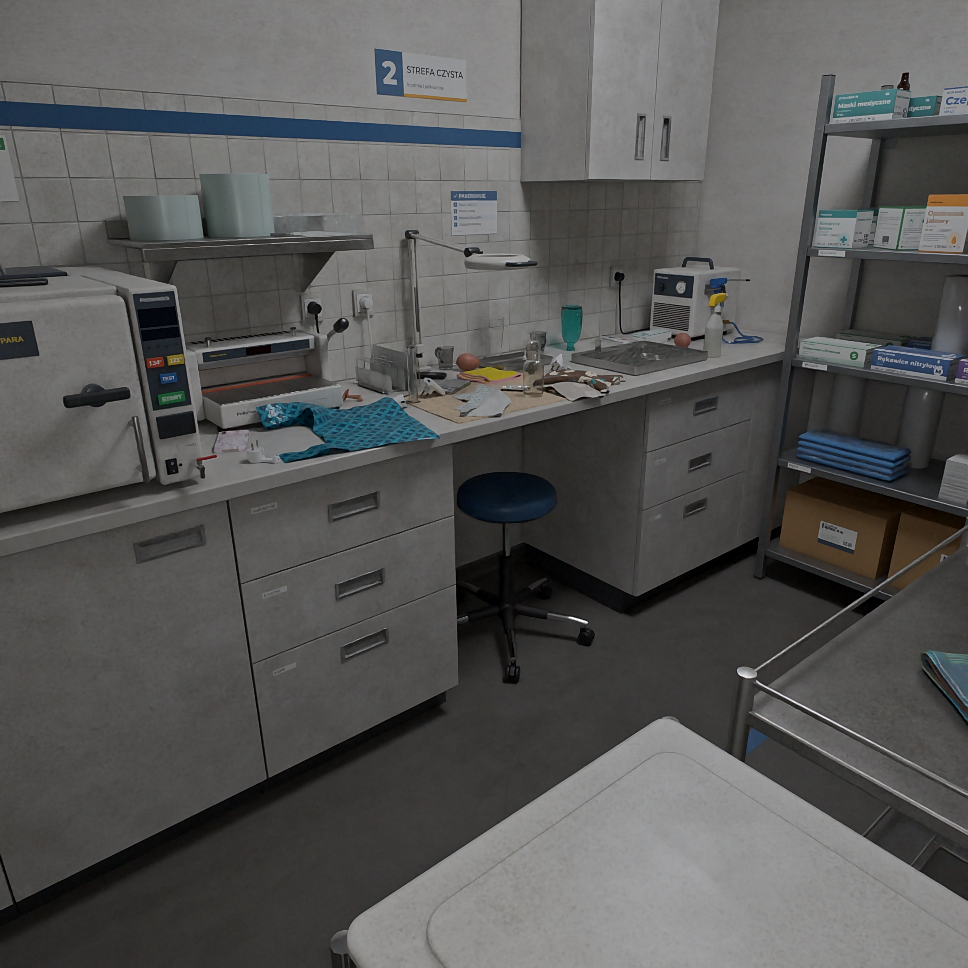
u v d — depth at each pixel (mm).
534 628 2672
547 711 2240
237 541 1621
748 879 613
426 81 2308
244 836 1810
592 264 2974
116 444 1408
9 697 1410
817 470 2694
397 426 1875
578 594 2898
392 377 2288
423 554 1973
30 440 1314
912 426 2650
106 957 1524
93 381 1353
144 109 1844
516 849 652
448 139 2405
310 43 2058
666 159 2597
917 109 2452
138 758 1613
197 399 1911
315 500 1718
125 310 1357
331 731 1939
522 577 3032
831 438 2715
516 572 3073
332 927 1582
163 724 1629
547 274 2837
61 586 1415
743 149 3082
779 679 983
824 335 3001
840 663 1015
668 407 2484
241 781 1802
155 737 1625
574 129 2392
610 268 3041
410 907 600
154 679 1587
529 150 2566
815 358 2631
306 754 1907
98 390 1335
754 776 731
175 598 1567
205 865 1732
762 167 3037
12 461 1306
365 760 2052
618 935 568
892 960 547
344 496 1765
